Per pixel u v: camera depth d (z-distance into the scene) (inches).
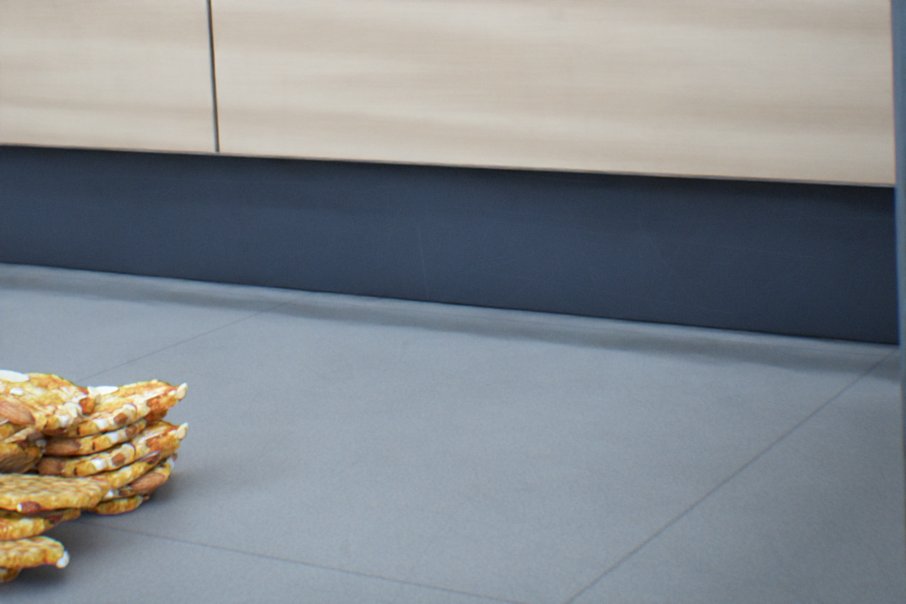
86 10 64.37
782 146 51.62
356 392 50.85
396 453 45.34
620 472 43.12
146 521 41.37
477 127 56.67
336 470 44.27
